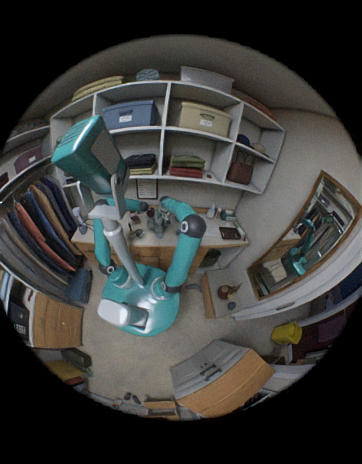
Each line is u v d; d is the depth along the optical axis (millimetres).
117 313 269
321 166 213
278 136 483
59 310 448
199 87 282
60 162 74
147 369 519
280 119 369
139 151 819
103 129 98
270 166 703
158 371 519
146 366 556
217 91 291
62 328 341
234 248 1370
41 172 472
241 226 1288
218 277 1231
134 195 1148
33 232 378
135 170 698
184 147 841
